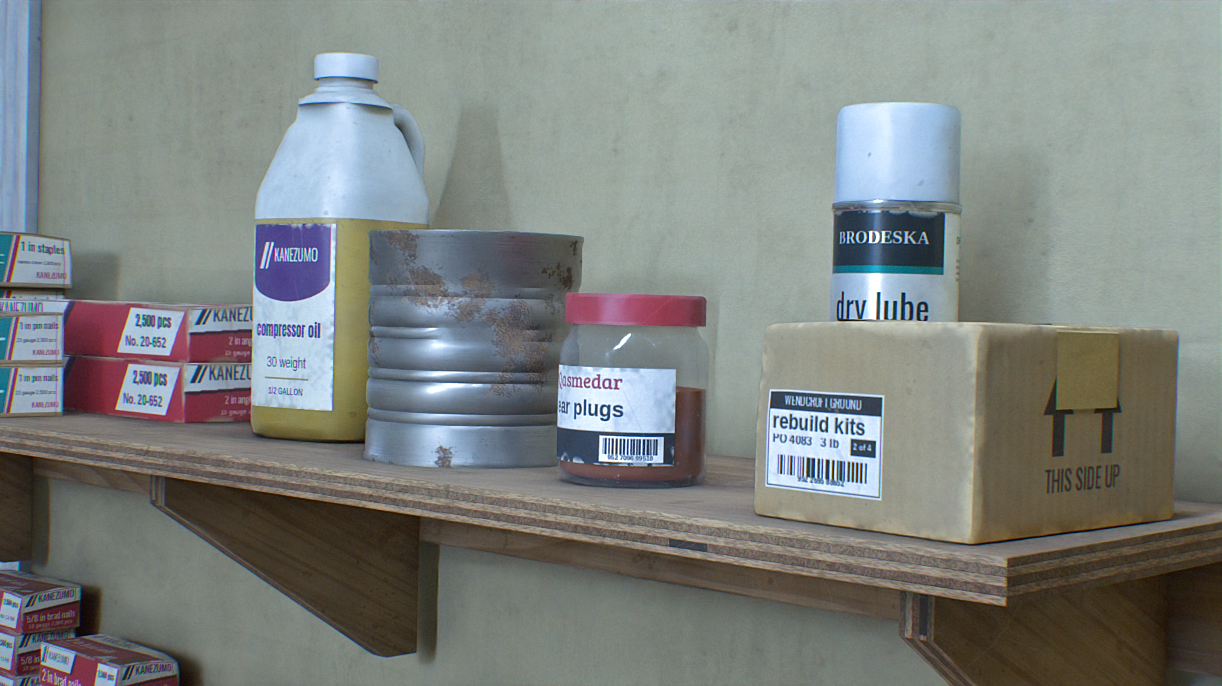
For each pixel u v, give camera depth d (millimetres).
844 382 729
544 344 980
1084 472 734
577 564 1160
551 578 1207
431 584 1297
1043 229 941
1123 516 757
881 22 1015
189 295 1526
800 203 1056
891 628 1009
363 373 1113
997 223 961
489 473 935
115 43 1615
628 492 854
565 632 1197
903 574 683
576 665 1189
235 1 1478
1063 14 933
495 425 966
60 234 1685
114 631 1613
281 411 1126
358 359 1110
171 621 1545
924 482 698
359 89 1143
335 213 1104
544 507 826
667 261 1132
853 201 867
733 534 744
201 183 1514
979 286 968
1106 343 743
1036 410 708
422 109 1305
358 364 1110
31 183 1710
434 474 922
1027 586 663
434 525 1262
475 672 1262
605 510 797
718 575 1074
